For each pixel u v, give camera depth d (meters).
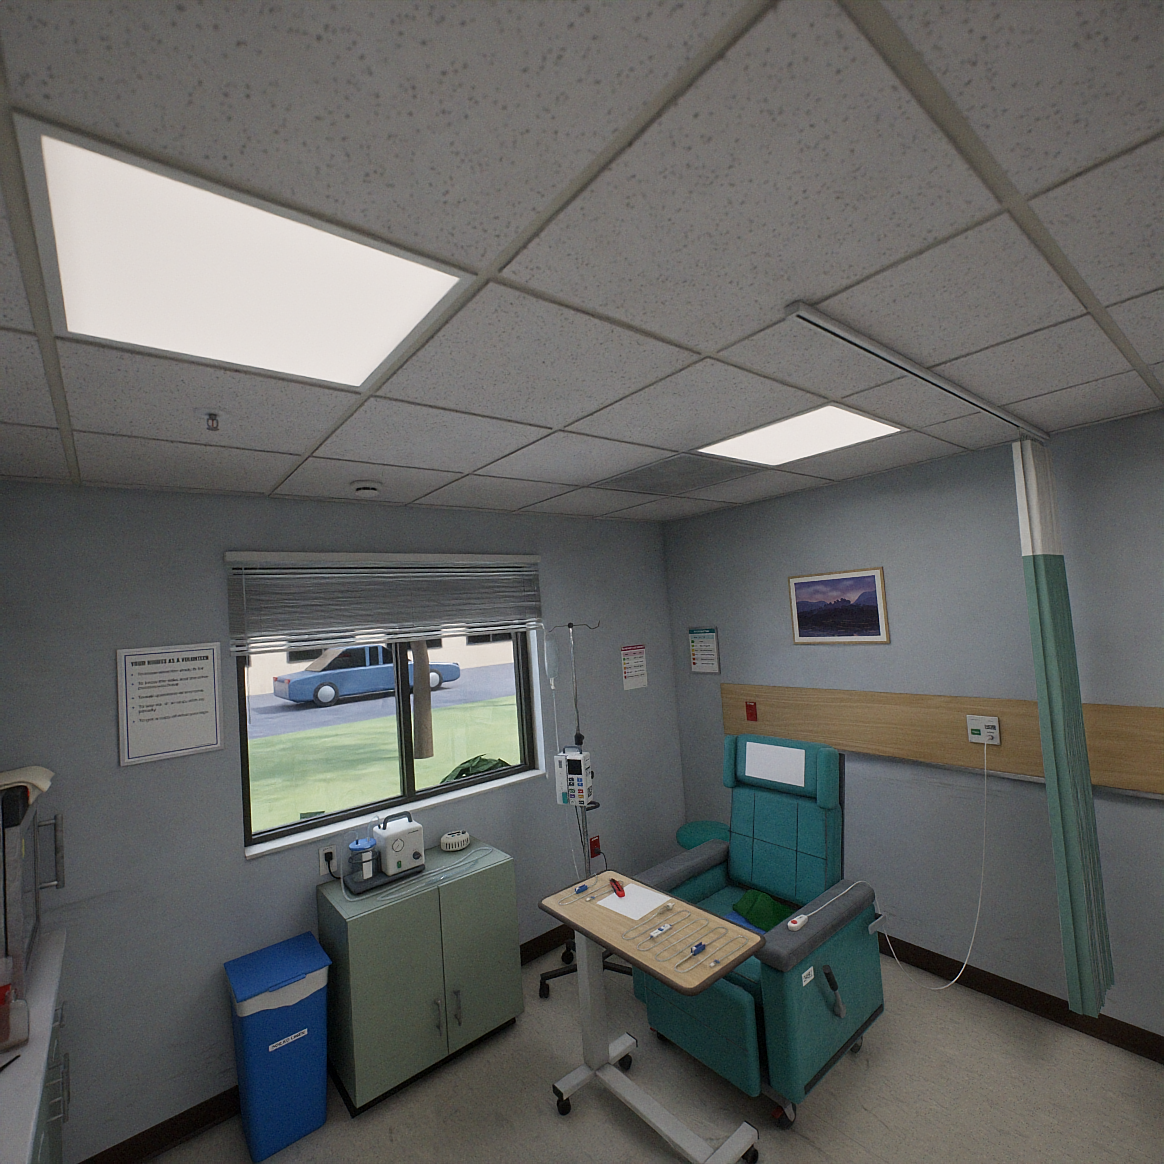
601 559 3.694
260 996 2.049
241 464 1.999
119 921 2.090
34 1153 1.348
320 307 1.078
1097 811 2.310
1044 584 2.110
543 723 3.312
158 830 2.181
